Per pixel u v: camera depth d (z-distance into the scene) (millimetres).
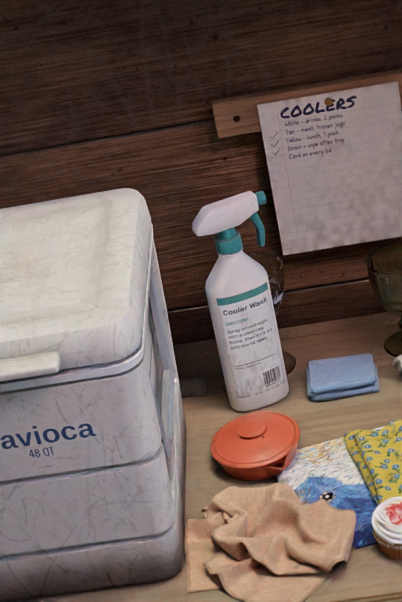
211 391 1912
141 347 1436
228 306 1771
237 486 1714
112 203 1647
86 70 1841
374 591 1504
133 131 1885
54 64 1837
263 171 1912
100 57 1832
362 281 2001
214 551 1607
